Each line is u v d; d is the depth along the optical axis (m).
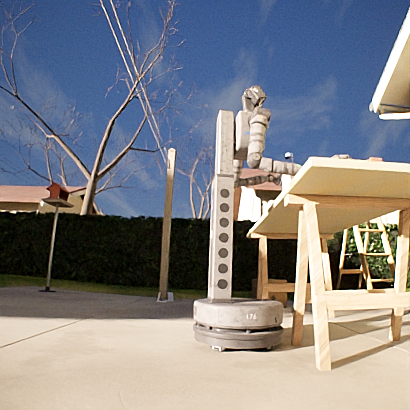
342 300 1.054
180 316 2.181
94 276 5.356
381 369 0.912
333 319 2.063
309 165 0.959
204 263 5.432
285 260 5.444
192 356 1.119
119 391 0.724
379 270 5.382
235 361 1.067
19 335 1.168
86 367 0.884
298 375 0.900
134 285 5.357
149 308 2.534
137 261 5.434
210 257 1.438
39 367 0.827
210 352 1.191
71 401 0.632
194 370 0.947
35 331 1.276
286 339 1.450
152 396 0.712
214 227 1.399
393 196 1.251
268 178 1.943
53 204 3.430
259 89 1.604
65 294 3.053
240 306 1.194
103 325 1.606
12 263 5.393
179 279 5.359
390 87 3.347
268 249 5.495
